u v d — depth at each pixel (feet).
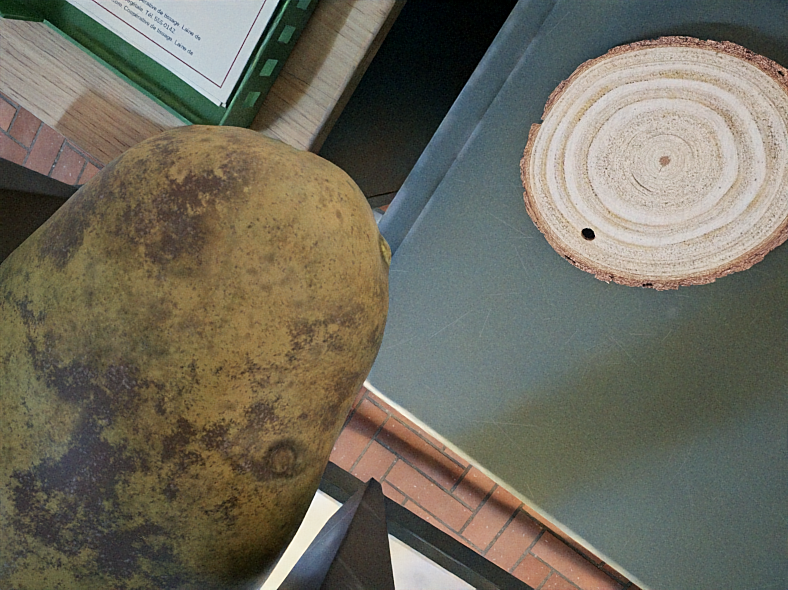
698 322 1.295
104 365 0.264
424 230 1.378
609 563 1.411
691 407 1.323
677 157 1.229
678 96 1.212
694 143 1.219
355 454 4.934
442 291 1.390
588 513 1.399
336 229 0.279
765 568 1.342
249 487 0.282
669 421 1.336
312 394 0.289
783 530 1.323
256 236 0.267
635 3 1.231
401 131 2.645
